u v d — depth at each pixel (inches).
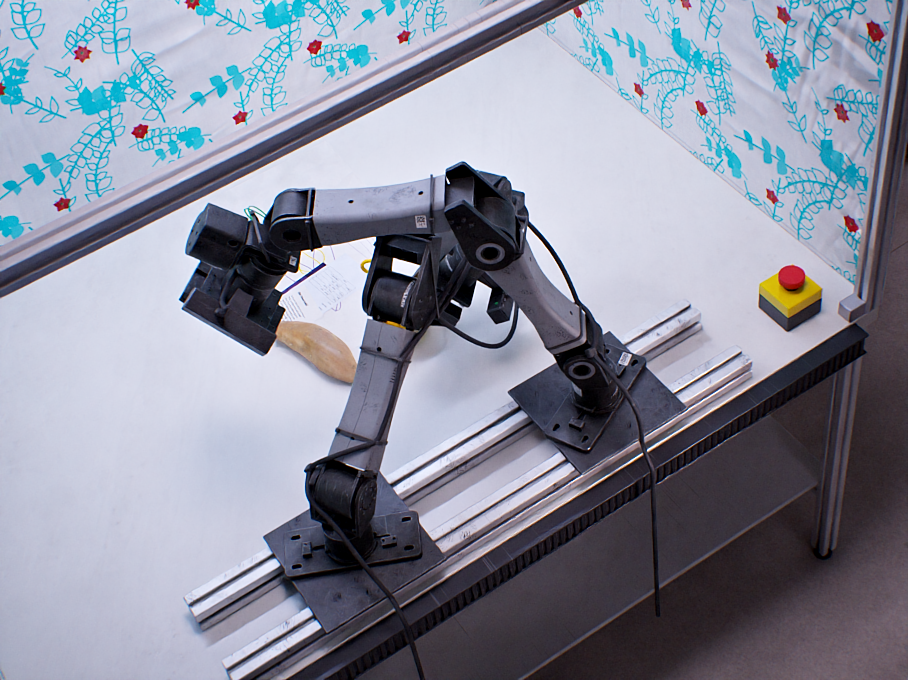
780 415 115.98
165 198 51.04
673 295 88.57
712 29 87.13
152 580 79.17
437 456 80.67
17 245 49.37
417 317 72.95
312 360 87.01
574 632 95.10
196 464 84.17
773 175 89.21
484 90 103.80
